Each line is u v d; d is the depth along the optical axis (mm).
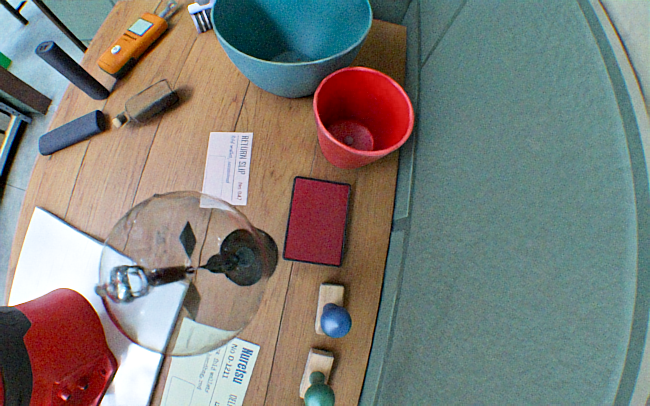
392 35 373
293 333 283
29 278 271
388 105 271
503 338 107
